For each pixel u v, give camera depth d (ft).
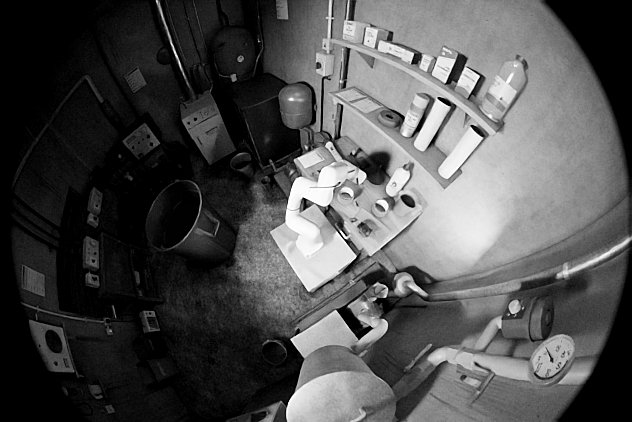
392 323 3.811
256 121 4.875
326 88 3.758
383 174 3.797
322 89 3.806
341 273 5.702
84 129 2.514
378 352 2.889
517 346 0.731
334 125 4.462
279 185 6.879
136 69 2.959
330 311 3.983
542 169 1.003
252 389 3.942
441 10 0.866
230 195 6.845
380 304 4.925
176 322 4.648
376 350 3.025
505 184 1.604
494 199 1.862
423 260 4.191
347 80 3.071
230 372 4.137
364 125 3.541
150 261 5.502
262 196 6.837
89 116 2.425
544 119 0.717
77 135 2.305
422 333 2.459
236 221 6.378
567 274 0.525
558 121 0.551
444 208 2.868
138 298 3.639
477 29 0.738
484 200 2.034
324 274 3.305
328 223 3.736
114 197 4.191
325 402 1.008
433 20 1.063
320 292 5.438
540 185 1.100
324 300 5.177
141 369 2.686
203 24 3.380
